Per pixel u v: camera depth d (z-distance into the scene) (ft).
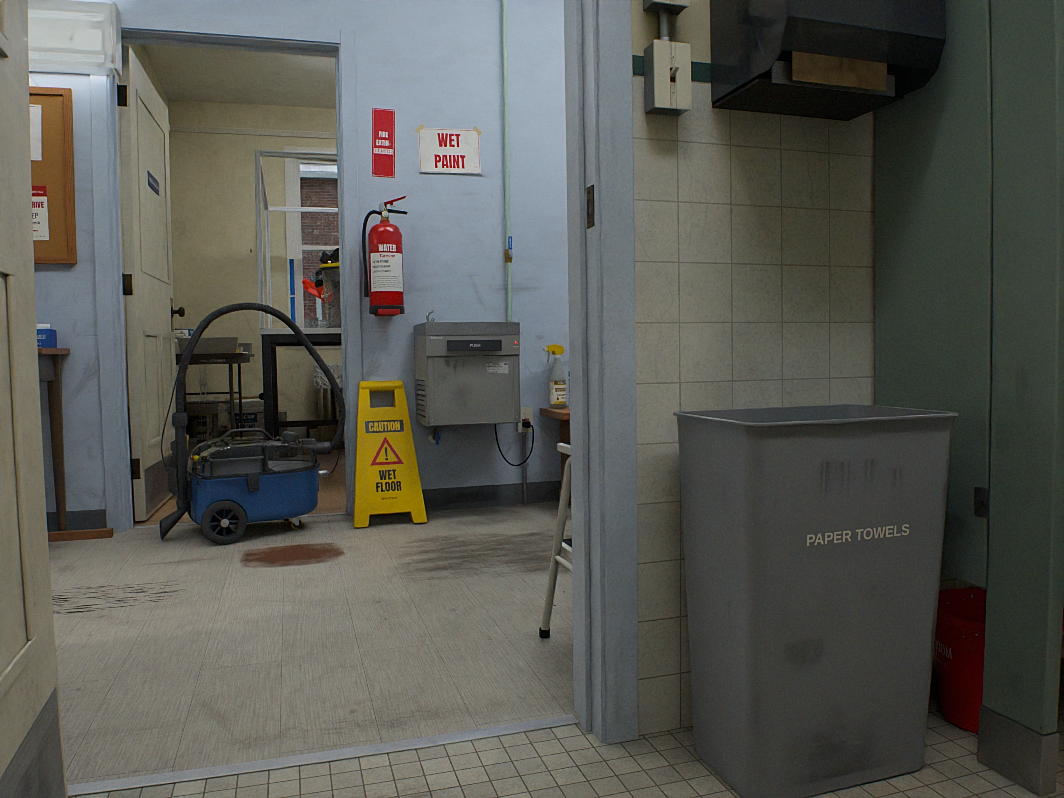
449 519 11.083
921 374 4.631
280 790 4.144
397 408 11.169
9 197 3.271
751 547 3.792
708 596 4.201
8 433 3.178
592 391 4.591
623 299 4.489
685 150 4.603
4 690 2.910
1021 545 3.984
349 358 11.247
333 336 14.566
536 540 9.752
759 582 3.790
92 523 10.401
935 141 4.452
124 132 10.731
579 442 4.724
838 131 4.902
